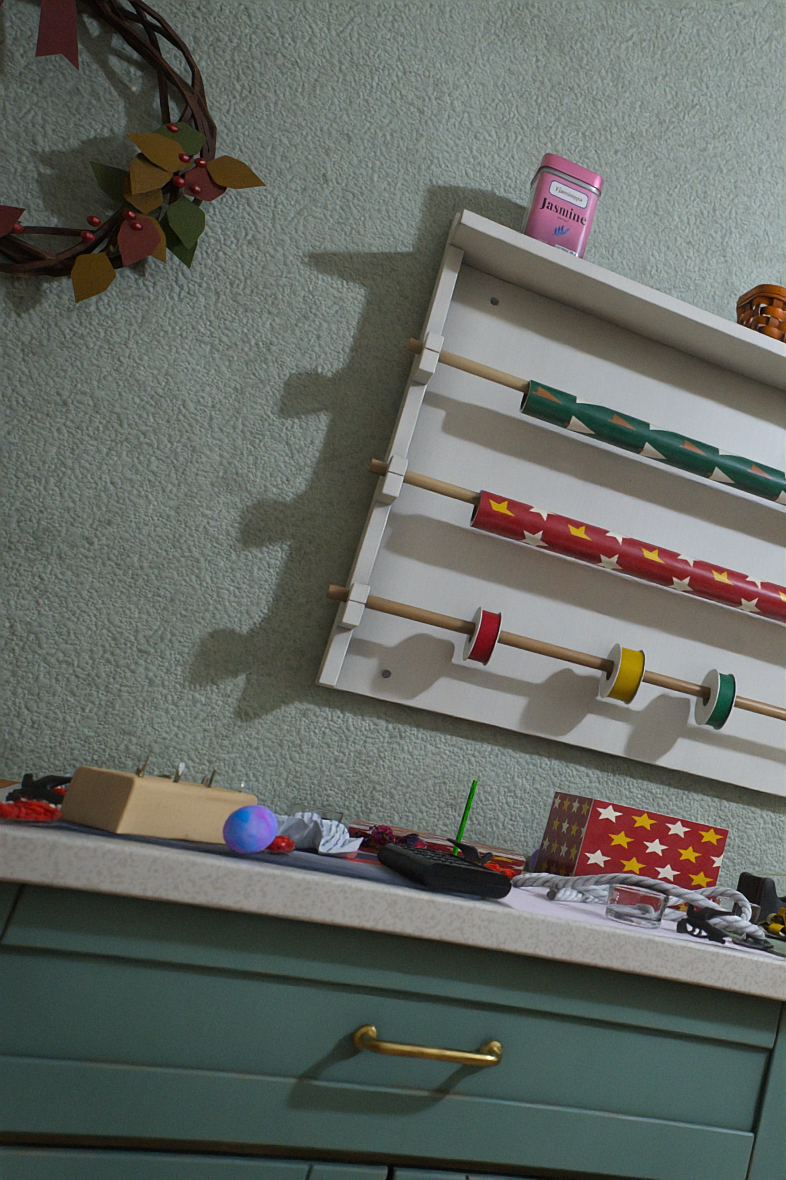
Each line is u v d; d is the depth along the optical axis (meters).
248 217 1.525
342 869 1.024
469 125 1.640
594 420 1.547
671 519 1.668
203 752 1.454
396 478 1.435
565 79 1.697
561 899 1.197
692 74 1.773
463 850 1.252
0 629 1.392
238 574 1.483
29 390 1.423
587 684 1.602
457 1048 1.022
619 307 1.600
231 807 1.036
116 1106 0.927
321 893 0.963
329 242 1.557
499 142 1.653
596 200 1.569
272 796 1.477
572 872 1.373
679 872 1.427
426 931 0.990
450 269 1.537
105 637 1.427
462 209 1.626
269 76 1.550
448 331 1.573
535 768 1.598
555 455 1.612
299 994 0.981
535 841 1.590
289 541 1.507
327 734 1.505
